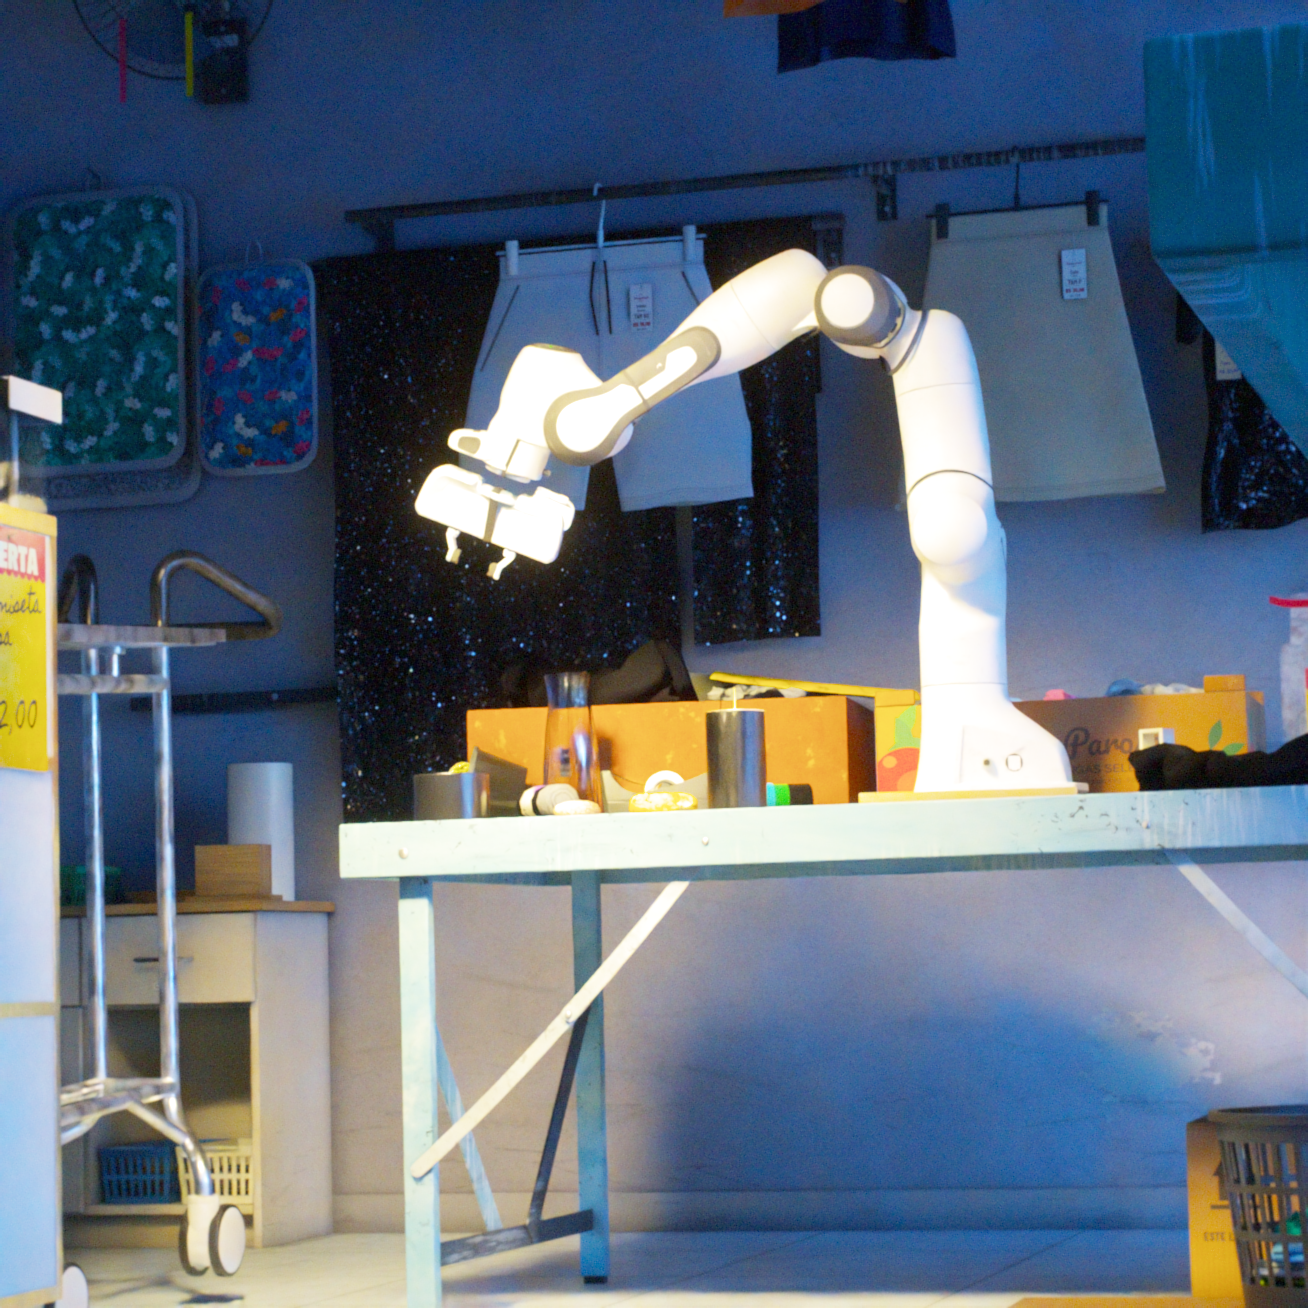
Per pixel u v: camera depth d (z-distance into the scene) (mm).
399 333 6358
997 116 6141
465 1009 6276
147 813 6482
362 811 6326
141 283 6528
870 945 6079
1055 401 5957
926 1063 6034
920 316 4509
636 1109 6172
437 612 6311
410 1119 4514
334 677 6401
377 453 6357
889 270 6172
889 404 6152
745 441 6117
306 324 6405
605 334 6195
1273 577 5938
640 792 4822
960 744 4412
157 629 4805
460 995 6281
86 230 6570
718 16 6301
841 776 4775
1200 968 5916
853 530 6150
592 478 6241
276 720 6426
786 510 6135
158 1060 6386
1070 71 6111
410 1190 4505
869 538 6141
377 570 6344
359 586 6356
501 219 6385
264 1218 6004
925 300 6046
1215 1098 5891
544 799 4555
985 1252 5512
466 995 6278
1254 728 4733
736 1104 6122
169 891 5068
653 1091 6166
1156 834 4220
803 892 6120
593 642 6218
